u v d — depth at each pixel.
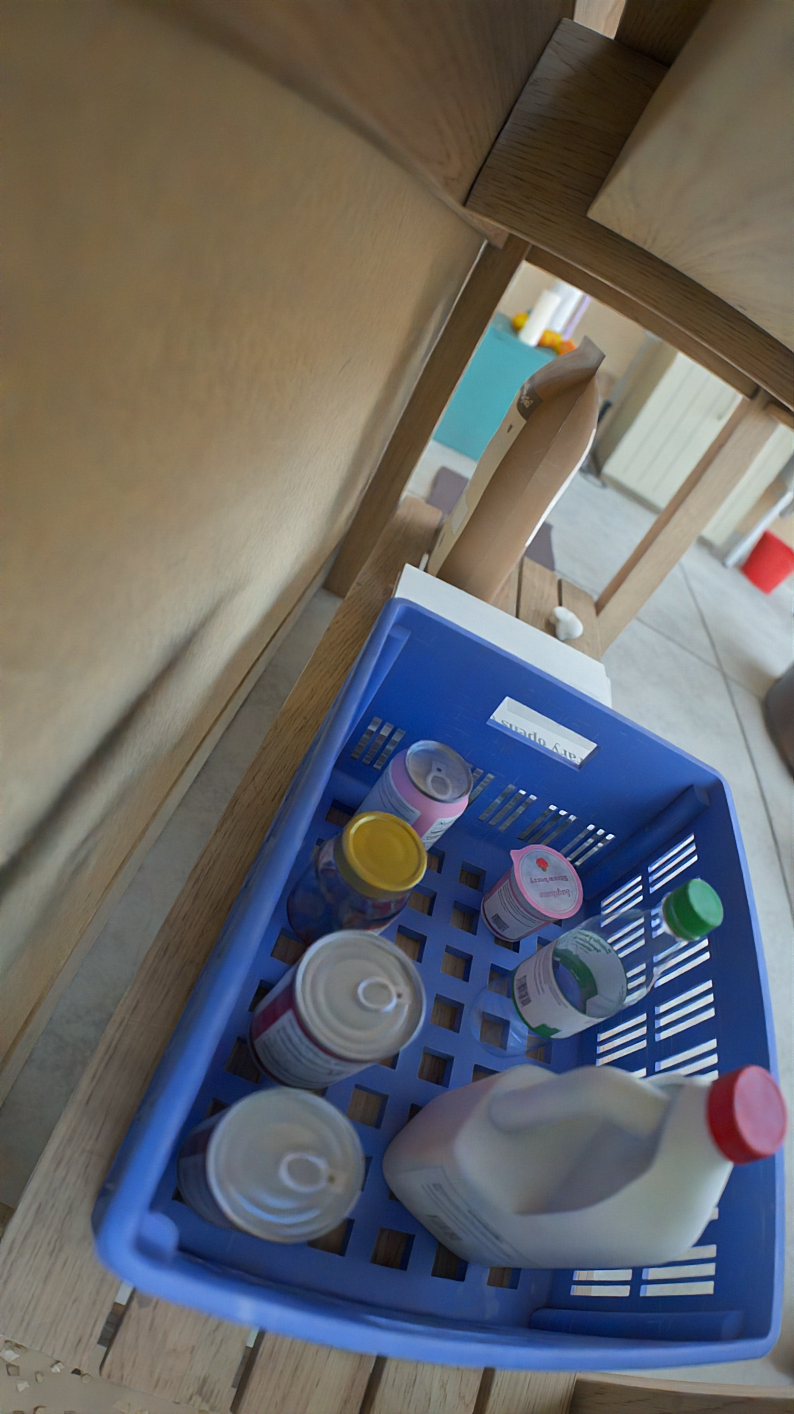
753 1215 0.216
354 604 0.778
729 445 0.832
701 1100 0.203
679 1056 0.755
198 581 0.377
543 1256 0.238
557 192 0.313
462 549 0.753
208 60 0.102
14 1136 0.430
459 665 0.459
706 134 0.096
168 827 0.727
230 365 0.243
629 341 2.728
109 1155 0.293
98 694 0.298
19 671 0.203
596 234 0.324
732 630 2.123
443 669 0.465
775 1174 0.222
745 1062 0.290
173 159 0.122
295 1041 0.305
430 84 0.157
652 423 2.541
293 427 0.400
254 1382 0.219
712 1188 0.189
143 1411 0.287
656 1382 0.232
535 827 0.546
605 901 0.550
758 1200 0.220
